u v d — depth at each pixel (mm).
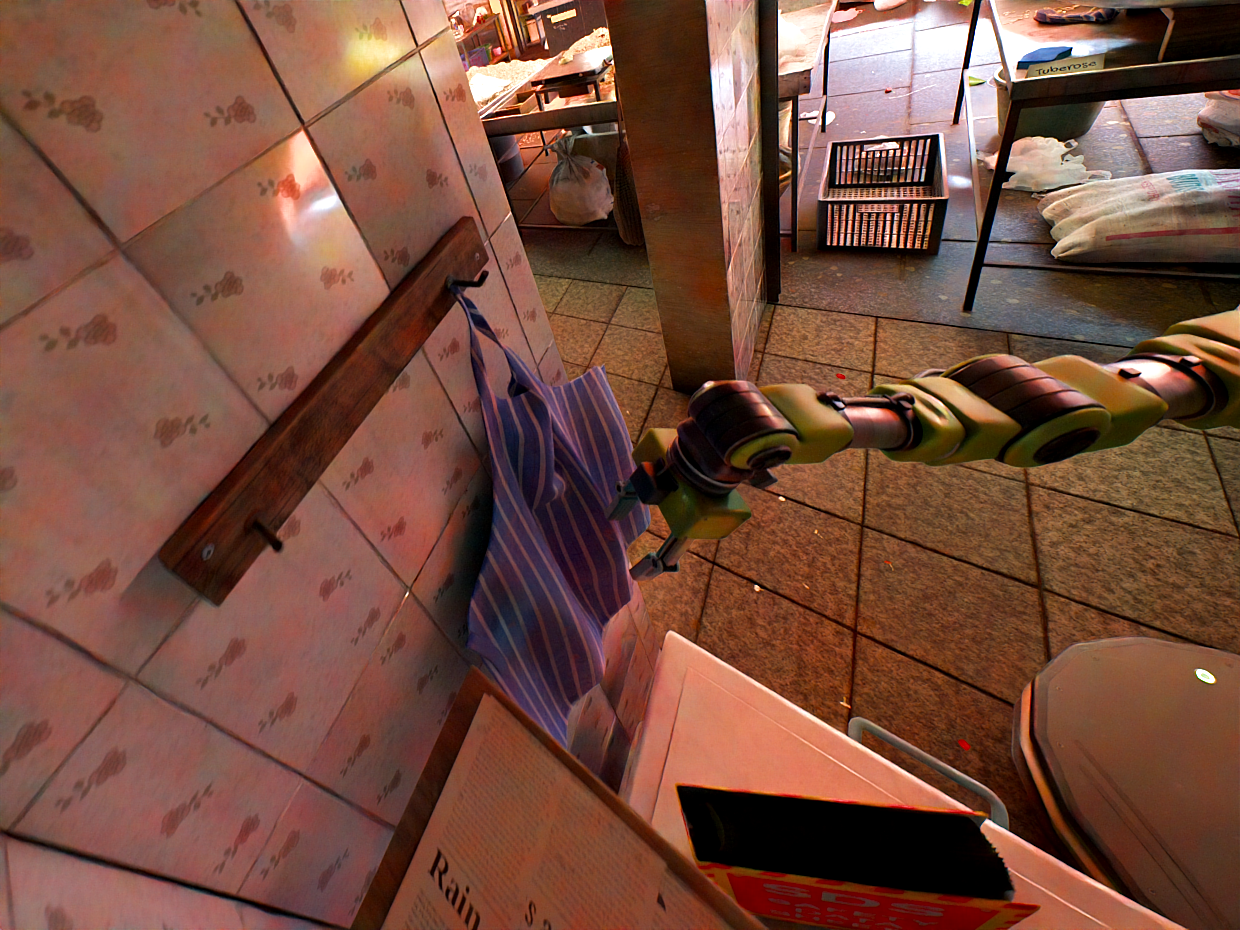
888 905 448
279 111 334
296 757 385
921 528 1313
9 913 226
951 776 627
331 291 378
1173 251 1557
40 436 249
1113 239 1618
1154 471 1224
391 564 451
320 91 357
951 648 1130
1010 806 944
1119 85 1219
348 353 376
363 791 445
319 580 390
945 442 453
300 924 395
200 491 312
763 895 509
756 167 1678
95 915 258
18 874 242
